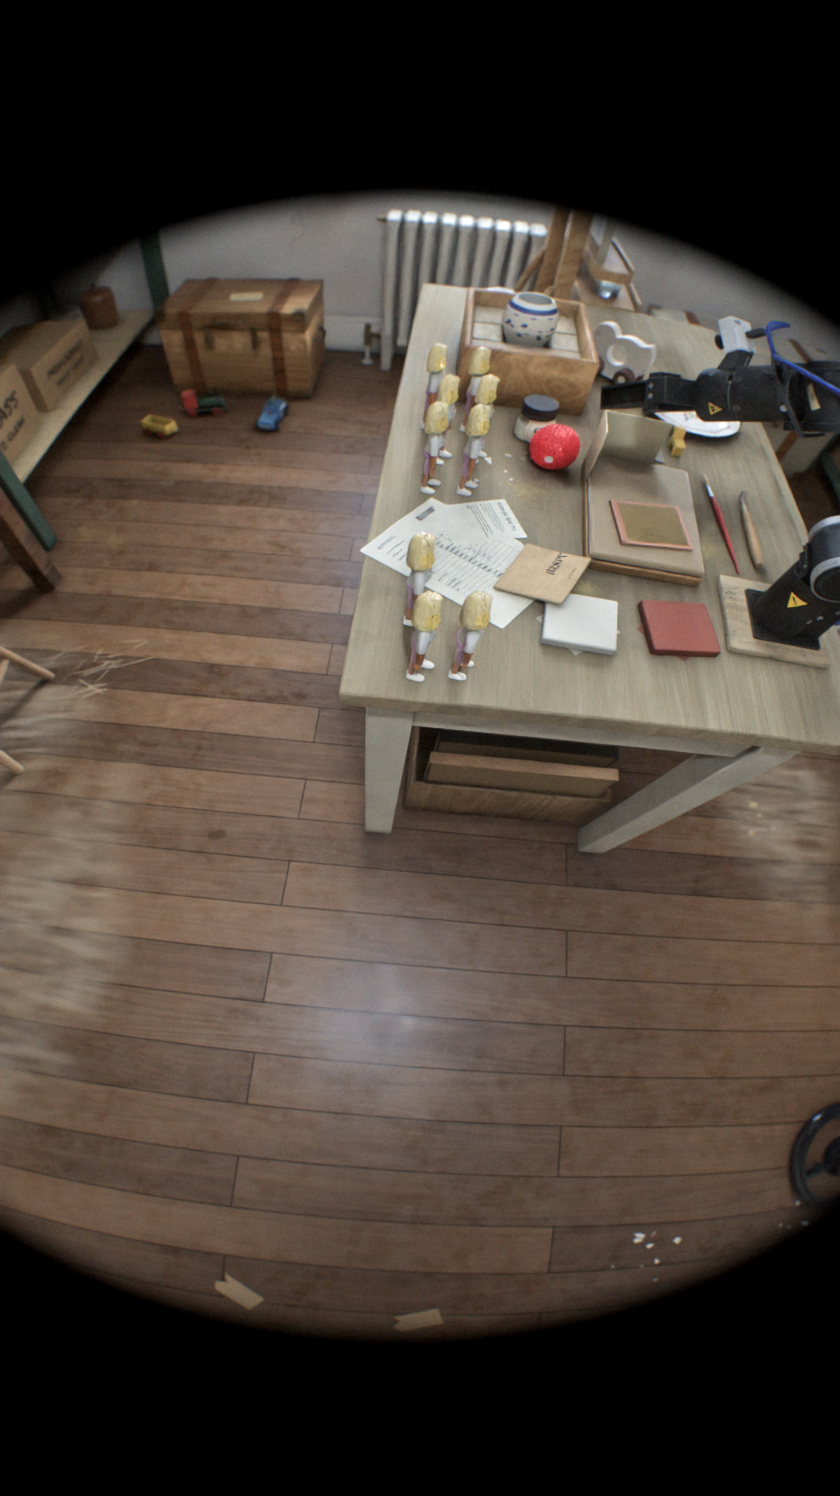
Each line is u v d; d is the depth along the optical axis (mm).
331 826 1343
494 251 1658
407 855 1324
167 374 2094
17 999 1134
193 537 1704
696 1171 1063
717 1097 1131
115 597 1591
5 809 1310
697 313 1898
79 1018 1129
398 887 1291
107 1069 1091
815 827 1415
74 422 1939
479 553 703
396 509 731
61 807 1321
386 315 1936
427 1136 1078
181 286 1807
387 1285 946
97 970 1174
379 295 1990
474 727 750
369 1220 1003
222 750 1409
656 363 956
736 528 763
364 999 1186
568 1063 1152
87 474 1812
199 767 1386
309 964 1210
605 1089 1132
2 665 1293
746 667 657
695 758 875
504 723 731
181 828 1319
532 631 659
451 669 611
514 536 720
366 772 934
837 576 543
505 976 1222
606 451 766
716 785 855
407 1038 1158
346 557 1700
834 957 1273
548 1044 1167
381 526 716
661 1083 1141
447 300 1013
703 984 1235
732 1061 1165
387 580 678
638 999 1215
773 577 727
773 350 418
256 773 1388
